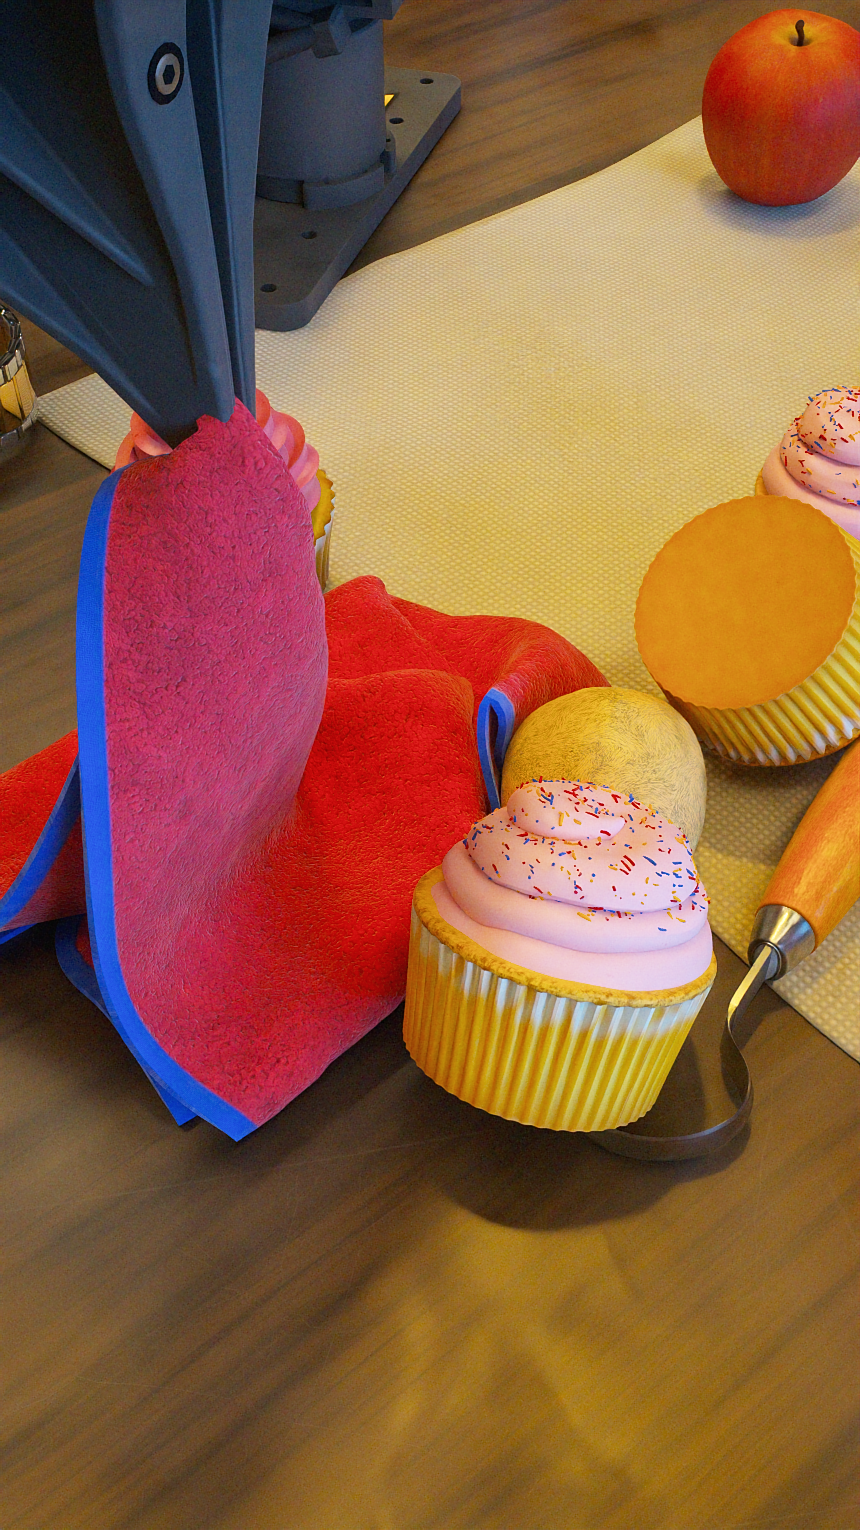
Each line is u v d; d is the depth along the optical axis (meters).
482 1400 0.273
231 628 0.278
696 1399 0.273
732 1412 0.272
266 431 0.384
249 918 0.330
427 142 0.613
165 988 0.307
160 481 0.265
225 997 0.314
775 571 0.343
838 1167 0.305
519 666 0.359
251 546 0.271
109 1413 0.272
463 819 0.351
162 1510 0.261
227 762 0.296
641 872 0.278
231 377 0.258
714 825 0.367
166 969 0.308
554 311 0.534
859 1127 0.311
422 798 0.355
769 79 0.537
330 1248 0.293
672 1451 0.267
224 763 0.295
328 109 0.543
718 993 0.334
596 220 0.580
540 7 0.726
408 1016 0.300
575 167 0.611
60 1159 0.307
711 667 0.344
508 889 0.280
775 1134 0.310
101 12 0.203
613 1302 0.286
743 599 0.345
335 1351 0.280
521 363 0.510
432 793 0.355
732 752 0.363
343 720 0.365
